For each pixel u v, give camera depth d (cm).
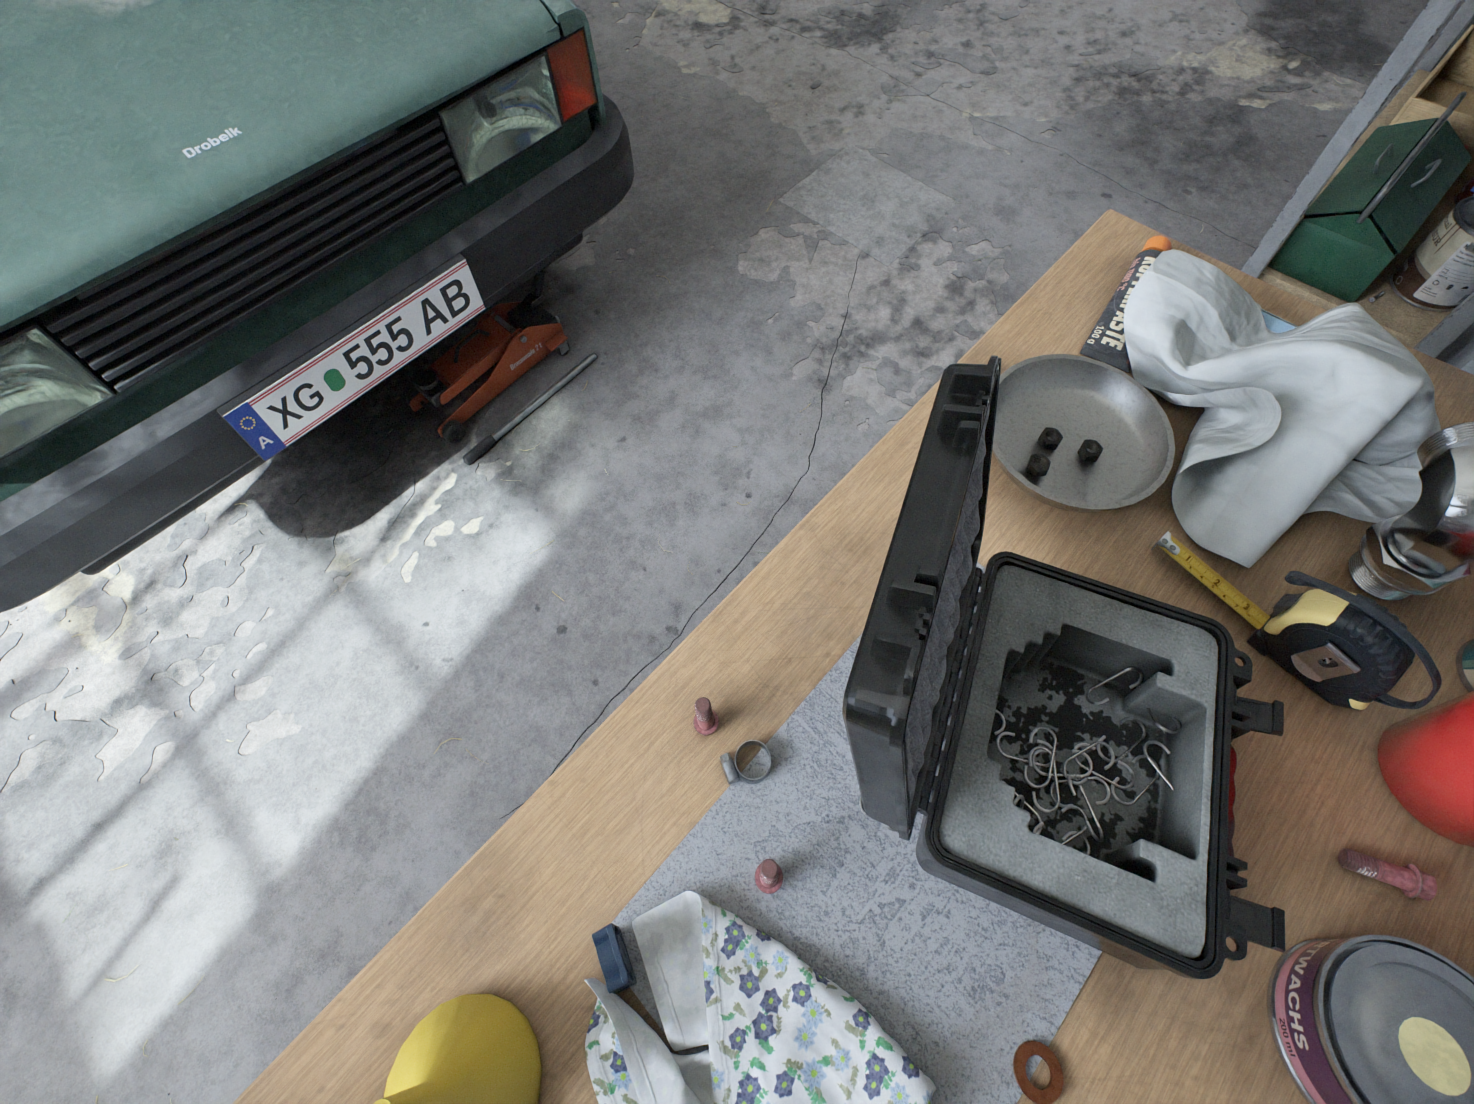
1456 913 44.9
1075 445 61.5
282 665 154.0
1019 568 49.8
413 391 183.2
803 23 275.2
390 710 148.3
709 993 42.6
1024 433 62.3
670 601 158.0
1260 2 266.4
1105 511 59.3
